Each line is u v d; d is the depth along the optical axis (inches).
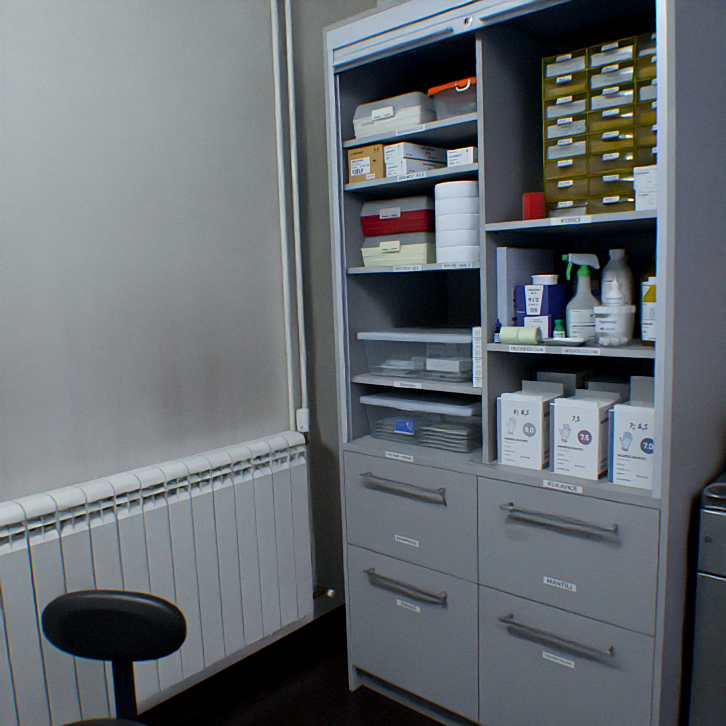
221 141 84.37
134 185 75.72
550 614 68.49
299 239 93.71
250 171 88.13
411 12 71.21
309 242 96.95
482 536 73.07
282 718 84.64
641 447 62.44
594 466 65.89
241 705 87.57
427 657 80.39
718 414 71.28
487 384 72.55
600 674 65.44
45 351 69.18
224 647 83.09
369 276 87.91
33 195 67.28
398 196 91.08
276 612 89.33
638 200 59.96
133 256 76.18
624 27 79.71
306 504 92.52
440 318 100.63
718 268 68.03
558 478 67.09
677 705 66.65
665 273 57.20
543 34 82.39
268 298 91.73
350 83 83.16
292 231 94.35
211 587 80.98
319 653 99.82
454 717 81.18
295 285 95.36
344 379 84.28
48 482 70.12
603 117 65.48
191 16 79.87
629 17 77.11
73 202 70.49
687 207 58.76
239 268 87.71
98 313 73.39
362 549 85.64
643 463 62.48
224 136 84.67
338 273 82.87
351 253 85.05
